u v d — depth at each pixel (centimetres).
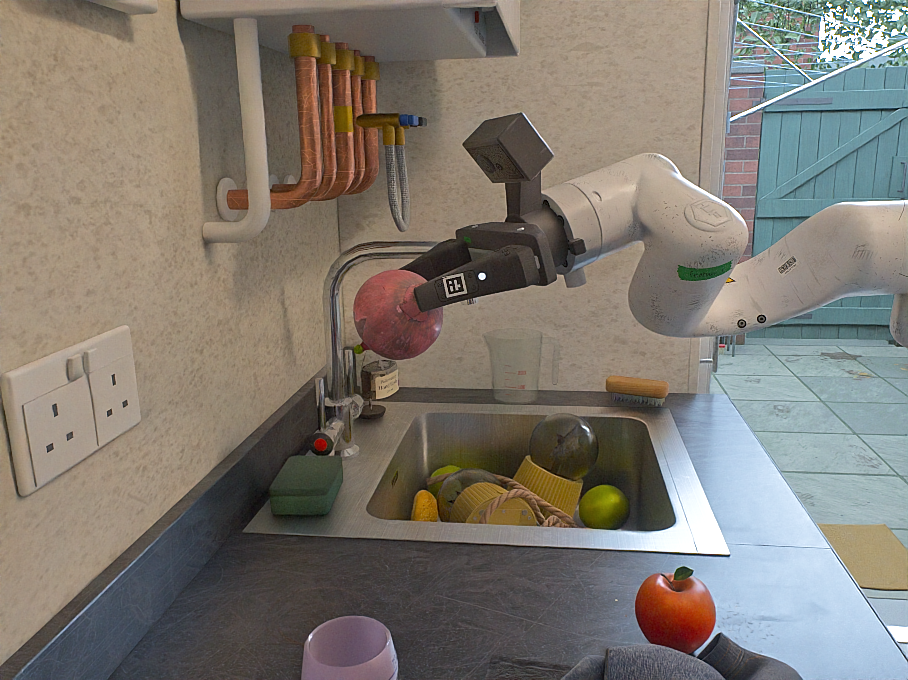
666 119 113.3
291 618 65.1
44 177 53.0
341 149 90.4
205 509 73.7
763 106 342.4
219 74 80.0
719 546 75.0
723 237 60.4
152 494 67.7
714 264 61.3
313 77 76.6
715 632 62.1
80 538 57.5
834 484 296.6
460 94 116.3
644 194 64.8
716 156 169.7
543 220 63.4
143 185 65.6
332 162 84.9
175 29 70.8
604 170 66.8
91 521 58.9
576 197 63.9
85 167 57.6
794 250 70.0
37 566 52.8
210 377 78.8
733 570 71.1
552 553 74.7
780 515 81.4
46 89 53.1
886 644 60.2
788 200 482.3
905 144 467.7
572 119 115.0
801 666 57.8
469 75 115.4
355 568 72.7
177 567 68.3
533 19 112.4
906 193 472.4
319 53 76.3
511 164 60.8
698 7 109.1
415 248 91.1
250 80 72.1
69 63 55.5
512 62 114.2
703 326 70.2
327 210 118.1
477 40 92.9
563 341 123.4
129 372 62.0
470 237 67.7
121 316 62.6
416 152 119.2
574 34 112.1
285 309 100.3
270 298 95.0
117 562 61.1
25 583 51.6
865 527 261.2
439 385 127.9
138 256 65.0
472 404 118.3
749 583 68.9
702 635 57.3
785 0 604.1
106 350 59.1
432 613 65.4
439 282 57.8
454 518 99.5
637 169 66.5
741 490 87.5
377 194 121.6
